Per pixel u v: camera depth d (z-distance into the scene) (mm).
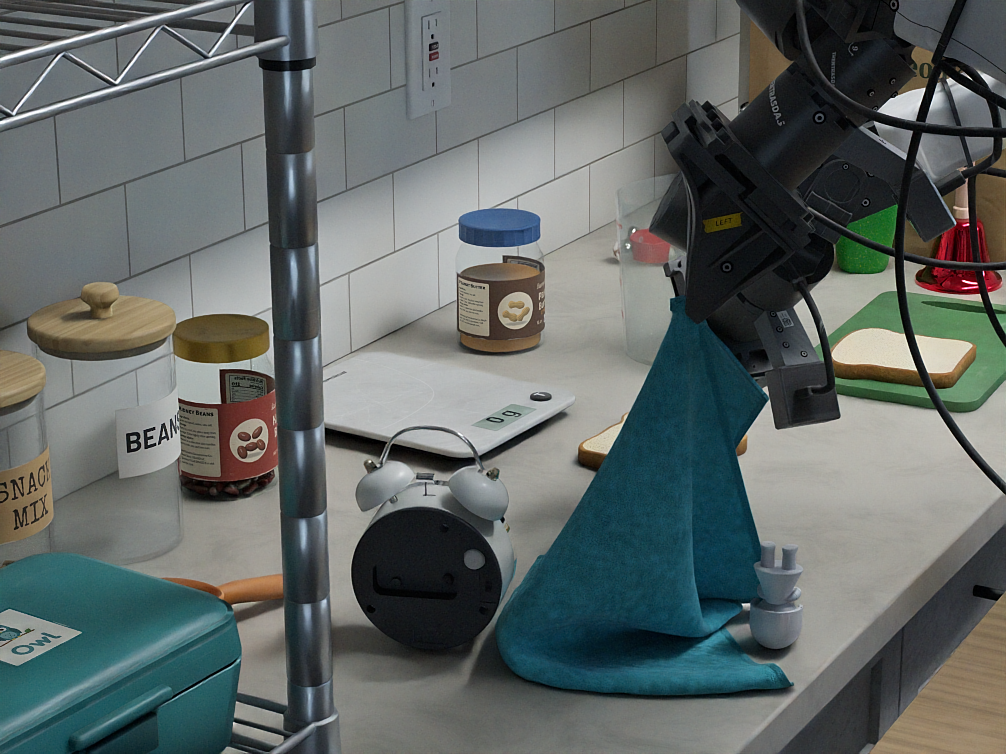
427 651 1570
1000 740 1534
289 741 1306
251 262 1994
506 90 2318
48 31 1729
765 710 1488
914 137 1382
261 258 2005
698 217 1465
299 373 1260
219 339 1787
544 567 1528
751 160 1435
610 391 2050
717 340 1508
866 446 1921
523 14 2323
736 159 1434
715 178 1449
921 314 2215
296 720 1328
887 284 2340
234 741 1371
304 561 1295
